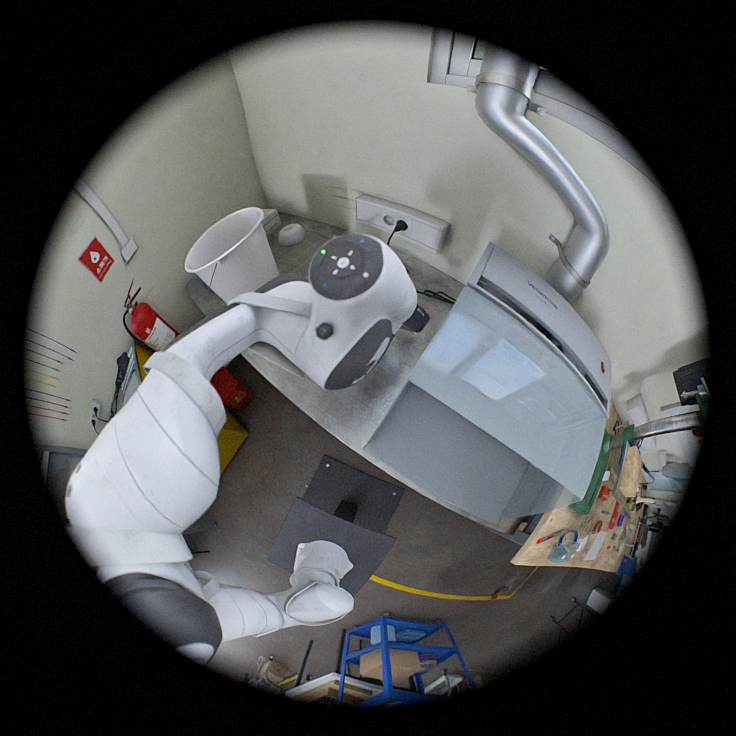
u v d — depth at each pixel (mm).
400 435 495
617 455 255
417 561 931
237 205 718
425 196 475
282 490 1133
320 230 789
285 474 1173
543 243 346
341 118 281
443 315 622
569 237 257
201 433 115
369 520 1058
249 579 769
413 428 500
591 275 223
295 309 223
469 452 472
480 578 770
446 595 734
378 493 1123
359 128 317
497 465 454
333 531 522
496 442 477
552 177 124
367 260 171
